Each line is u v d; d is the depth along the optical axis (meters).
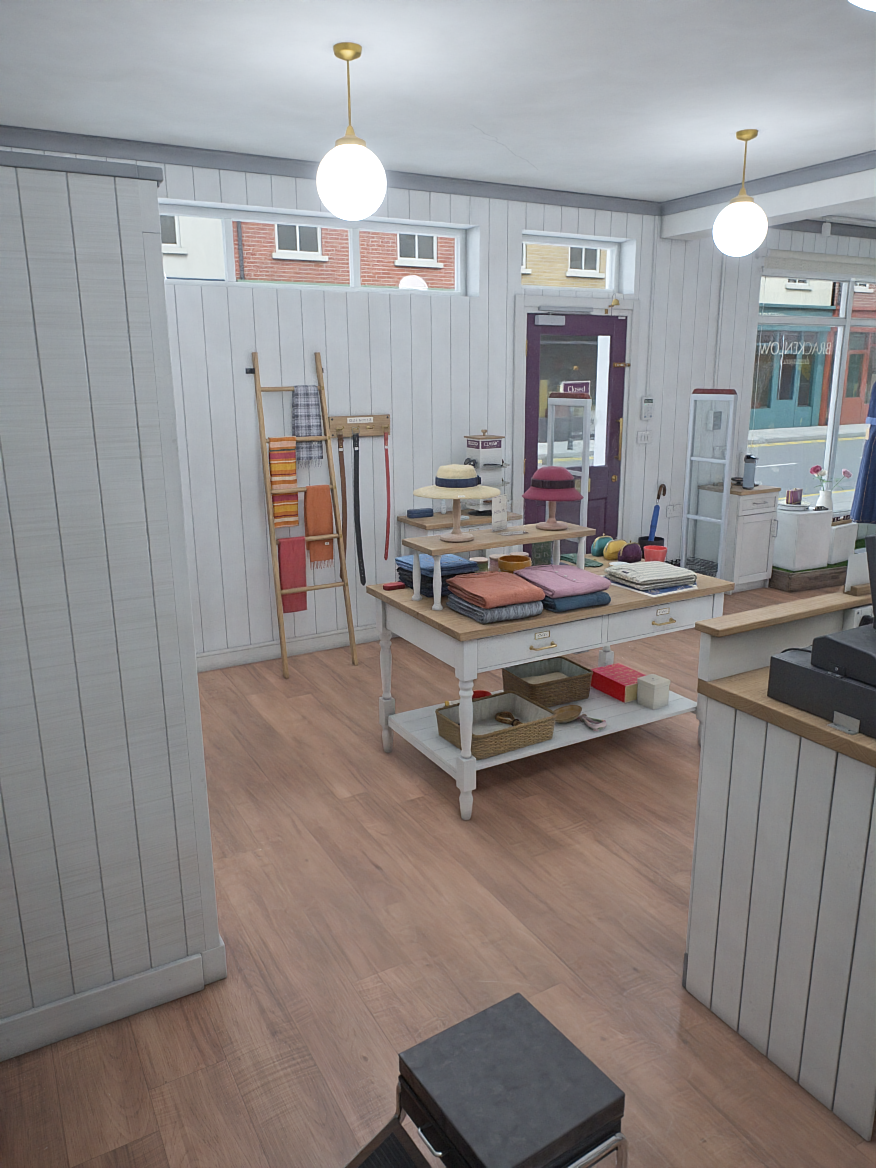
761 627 2.121
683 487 6.473
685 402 6.298
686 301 6.096
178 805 2.217
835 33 2.862
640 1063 2.089
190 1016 2.257
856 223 6.648
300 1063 2.099
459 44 2.926
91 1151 1.867
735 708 2.038
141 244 1.891
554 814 3.265
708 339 6.279
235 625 4.922
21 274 1.789
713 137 4.135
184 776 2.208
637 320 5.888
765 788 1.994
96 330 1.882
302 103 3.550
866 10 2.680
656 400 6.154
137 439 1.974
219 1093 2.014
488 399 5.447
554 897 2.751
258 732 4.036
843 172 4.618
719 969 2.206
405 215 4.907
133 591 2.043
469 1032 1.631
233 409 4.652
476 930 2.592
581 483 4.900
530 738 3.411
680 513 6.503
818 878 1.894
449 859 2.971
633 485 6.217
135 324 1.919
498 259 5.269
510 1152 1.380
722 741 2.095
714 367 6.369
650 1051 2.126
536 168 4.733
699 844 2.212
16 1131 1.918
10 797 2.003
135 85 3.309
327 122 3.823
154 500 2.022
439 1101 1.478
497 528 3.527
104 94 3.411
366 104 3.572
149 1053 2.135
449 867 2.923
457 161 4.558
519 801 3.366
